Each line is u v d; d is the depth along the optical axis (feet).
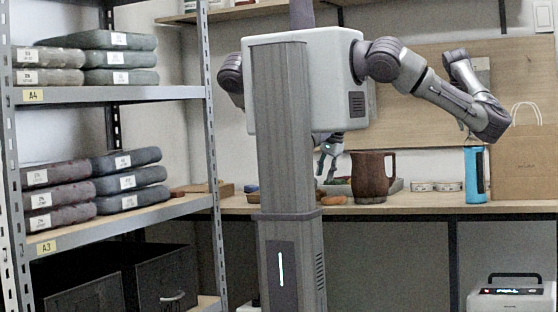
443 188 8.284
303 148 5.654
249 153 9.924
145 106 9.381
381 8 8.938
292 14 6.139
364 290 9.381
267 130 5.717
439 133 8.714
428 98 5.920
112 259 8.356
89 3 8.280
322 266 5.810
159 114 9.682
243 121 9.918
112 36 6.734
